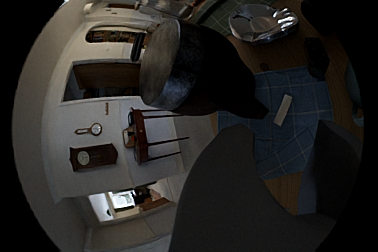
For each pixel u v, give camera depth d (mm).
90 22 1071
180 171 1845
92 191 968
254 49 160
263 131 179
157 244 1184
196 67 81
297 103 119
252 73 170
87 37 1417
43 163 478
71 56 929
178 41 67
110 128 1357
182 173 1963
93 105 1238
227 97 99
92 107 1225
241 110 107
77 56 1024
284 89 134
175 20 68
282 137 149
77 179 874
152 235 1269
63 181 703
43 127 580
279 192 146
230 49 90
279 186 149
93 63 1412
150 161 1610
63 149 829
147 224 1597
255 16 113
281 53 119
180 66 76
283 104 130
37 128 433
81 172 946
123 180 1297
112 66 1642
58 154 752
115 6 1524
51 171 591
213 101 106
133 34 2200
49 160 609
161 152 1750
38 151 412
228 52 88
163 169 1698
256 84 176
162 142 1416
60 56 698
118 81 2165
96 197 2530
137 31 2161
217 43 81
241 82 128
